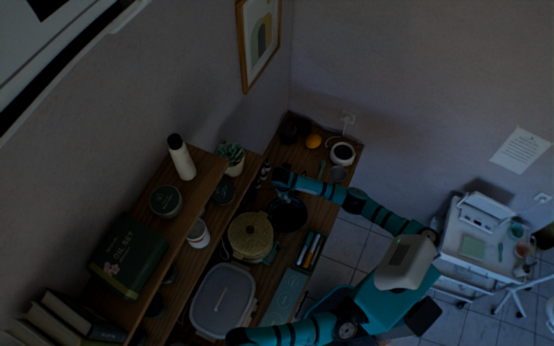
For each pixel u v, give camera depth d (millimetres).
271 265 1607
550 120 1216
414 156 1853
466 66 1246
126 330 676
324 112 1890
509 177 1611
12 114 276
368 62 1478
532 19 951
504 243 1744
